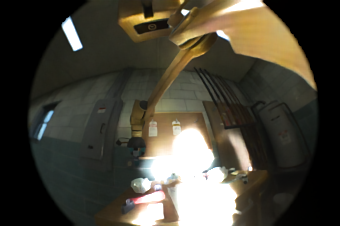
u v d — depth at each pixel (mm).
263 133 973
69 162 373
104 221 69
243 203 152
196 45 123
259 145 764
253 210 135
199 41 115
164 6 77
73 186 272
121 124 734
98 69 1055
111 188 412
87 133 491
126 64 1179
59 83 776
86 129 505
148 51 1056
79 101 774
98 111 623
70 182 277
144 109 289
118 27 568
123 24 97
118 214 110
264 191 438
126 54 1006
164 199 243
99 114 610
